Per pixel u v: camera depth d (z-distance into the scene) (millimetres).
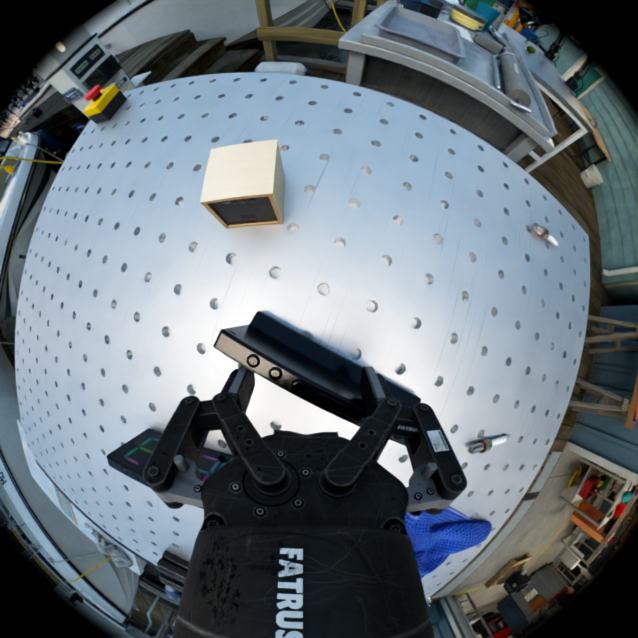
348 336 222
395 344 222
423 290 223
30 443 214
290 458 84
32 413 215
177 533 224
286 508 62
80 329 219
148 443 188
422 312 223
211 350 221
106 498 218
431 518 220
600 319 840
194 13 565
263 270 221
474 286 223
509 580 869
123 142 219
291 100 222
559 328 225
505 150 334
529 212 225
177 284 222
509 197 224
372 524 56
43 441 216
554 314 225
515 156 316
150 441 193
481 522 212
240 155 159
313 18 1039
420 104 350
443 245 223
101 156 219
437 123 224
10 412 767
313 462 83
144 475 60
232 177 159
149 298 220
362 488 71
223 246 221
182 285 221
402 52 203
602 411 746
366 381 147
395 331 222
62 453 216
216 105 221
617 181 675
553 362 225
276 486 66
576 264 226
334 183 222
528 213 225
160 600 1014
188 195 221
